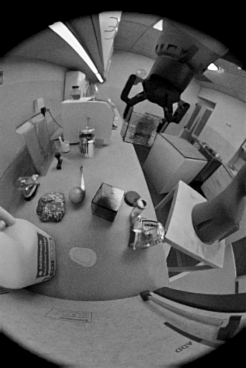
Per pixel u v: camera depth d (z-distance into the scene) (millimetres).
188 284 870
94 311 112
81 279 212
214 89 917
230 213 245
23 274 79
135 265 264
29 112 279
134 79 104
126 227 331
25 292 103
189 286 850
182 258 1103
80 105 359
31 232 149
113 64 1071
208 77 620
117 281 228
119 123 897
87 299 179
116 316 96
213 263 295
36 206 298
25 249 113
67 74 395
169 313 78
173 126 2562
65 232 280
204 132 1802
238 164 1230
